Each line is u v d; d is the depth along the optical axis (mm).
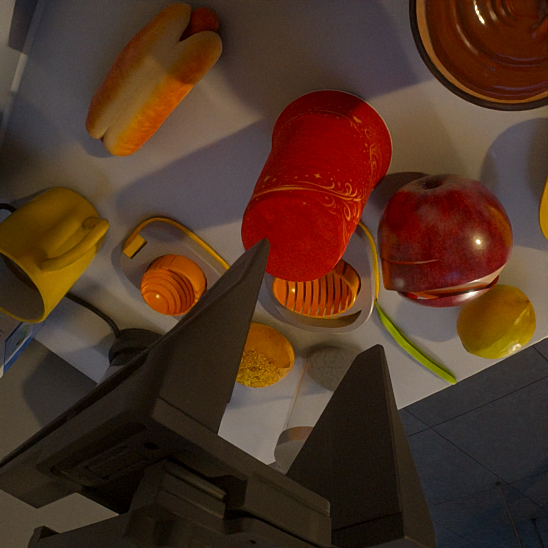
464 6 152
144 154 340
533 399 1591
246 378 418
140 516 87
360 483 146
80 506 519
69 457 104
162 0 262
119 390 93
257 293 135
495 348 294
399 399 433
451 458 1963
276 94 283
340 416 173
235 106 296
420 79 252
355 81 264
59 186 386
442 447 1927
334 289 360
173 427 87
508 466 1893
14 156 379
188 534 85
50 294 335
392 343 389
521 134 252
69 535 113
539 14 145
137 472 103
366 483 145
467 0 150
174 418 88
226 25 263
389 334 376
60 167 372
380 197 308
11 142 370
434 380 403
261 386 426
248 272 137
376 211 315
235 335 116
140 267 398
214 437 93
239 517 94
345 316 380
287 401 487
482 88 169
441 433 1866
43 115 343
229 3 254
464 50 162
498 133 257
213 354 107
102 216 394
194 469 99
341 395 179
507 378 1563
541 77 158
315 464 166
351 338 399
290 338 422
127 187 365
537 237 289
